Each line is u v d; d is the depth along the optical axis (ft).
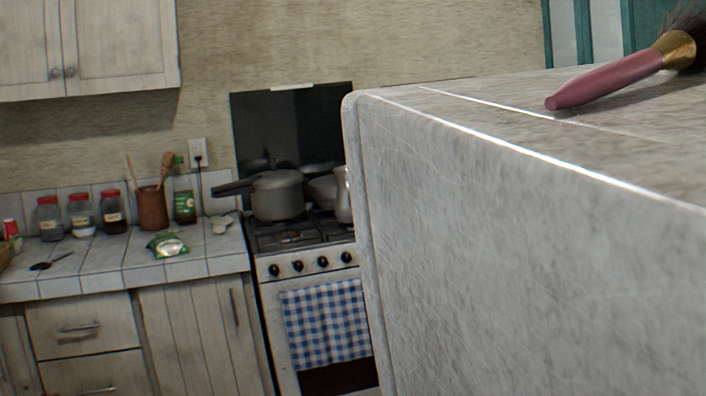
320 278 7.821
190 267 6.976
